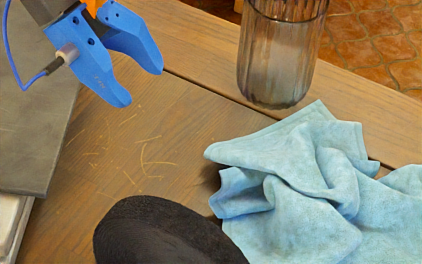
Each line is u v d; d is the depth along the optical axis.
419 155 0.789
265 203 0.728
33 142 0.708
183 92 0.819
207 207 0.738
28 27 0.791
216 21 0.884
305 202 0.690
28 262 0.693
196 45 0.860
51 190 0.739
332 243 0.685
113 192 0.741
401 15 2.117
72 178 0.748
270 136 0.786
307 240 0.689
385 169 0.775
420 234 0.726
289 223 0.694
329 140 0.766
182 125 0.793
